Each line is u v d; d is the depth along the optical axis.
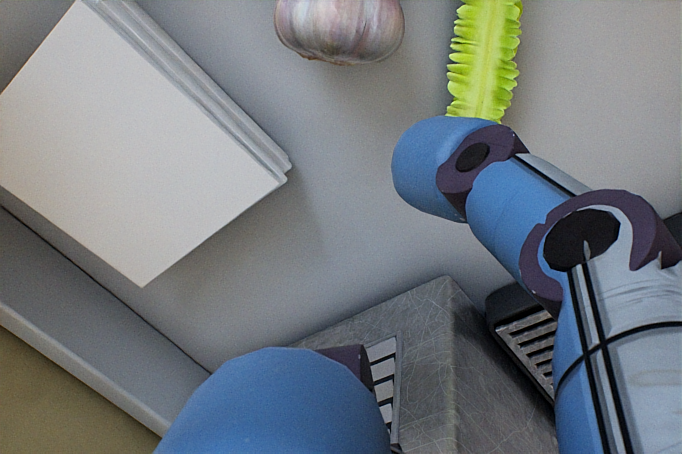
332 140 0.342
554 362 0.068
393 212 0.368
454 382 0.315
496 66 0.287
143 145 0.313
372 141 0.340
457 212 0.112
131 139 0.312
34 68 0.294
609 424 0.057
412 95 0.320
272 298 0.426
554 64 0.302
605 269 0.069
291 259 0.401
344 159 0.349
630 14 0.284
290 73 0.320
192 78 0.312
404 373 0.338
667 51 0.292
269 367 0.053
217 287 0.425
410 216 0.369
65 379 0.406
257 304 0.431
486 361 0.363
